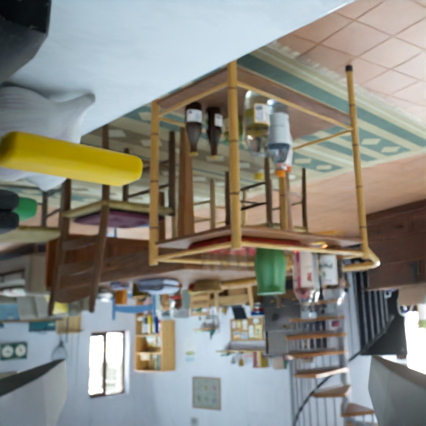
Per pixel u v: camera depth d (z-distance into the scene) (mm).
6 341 8592
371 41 2016
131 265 2803
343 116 2100
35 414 108
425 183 4376
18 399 101
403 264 5116
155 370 9960
